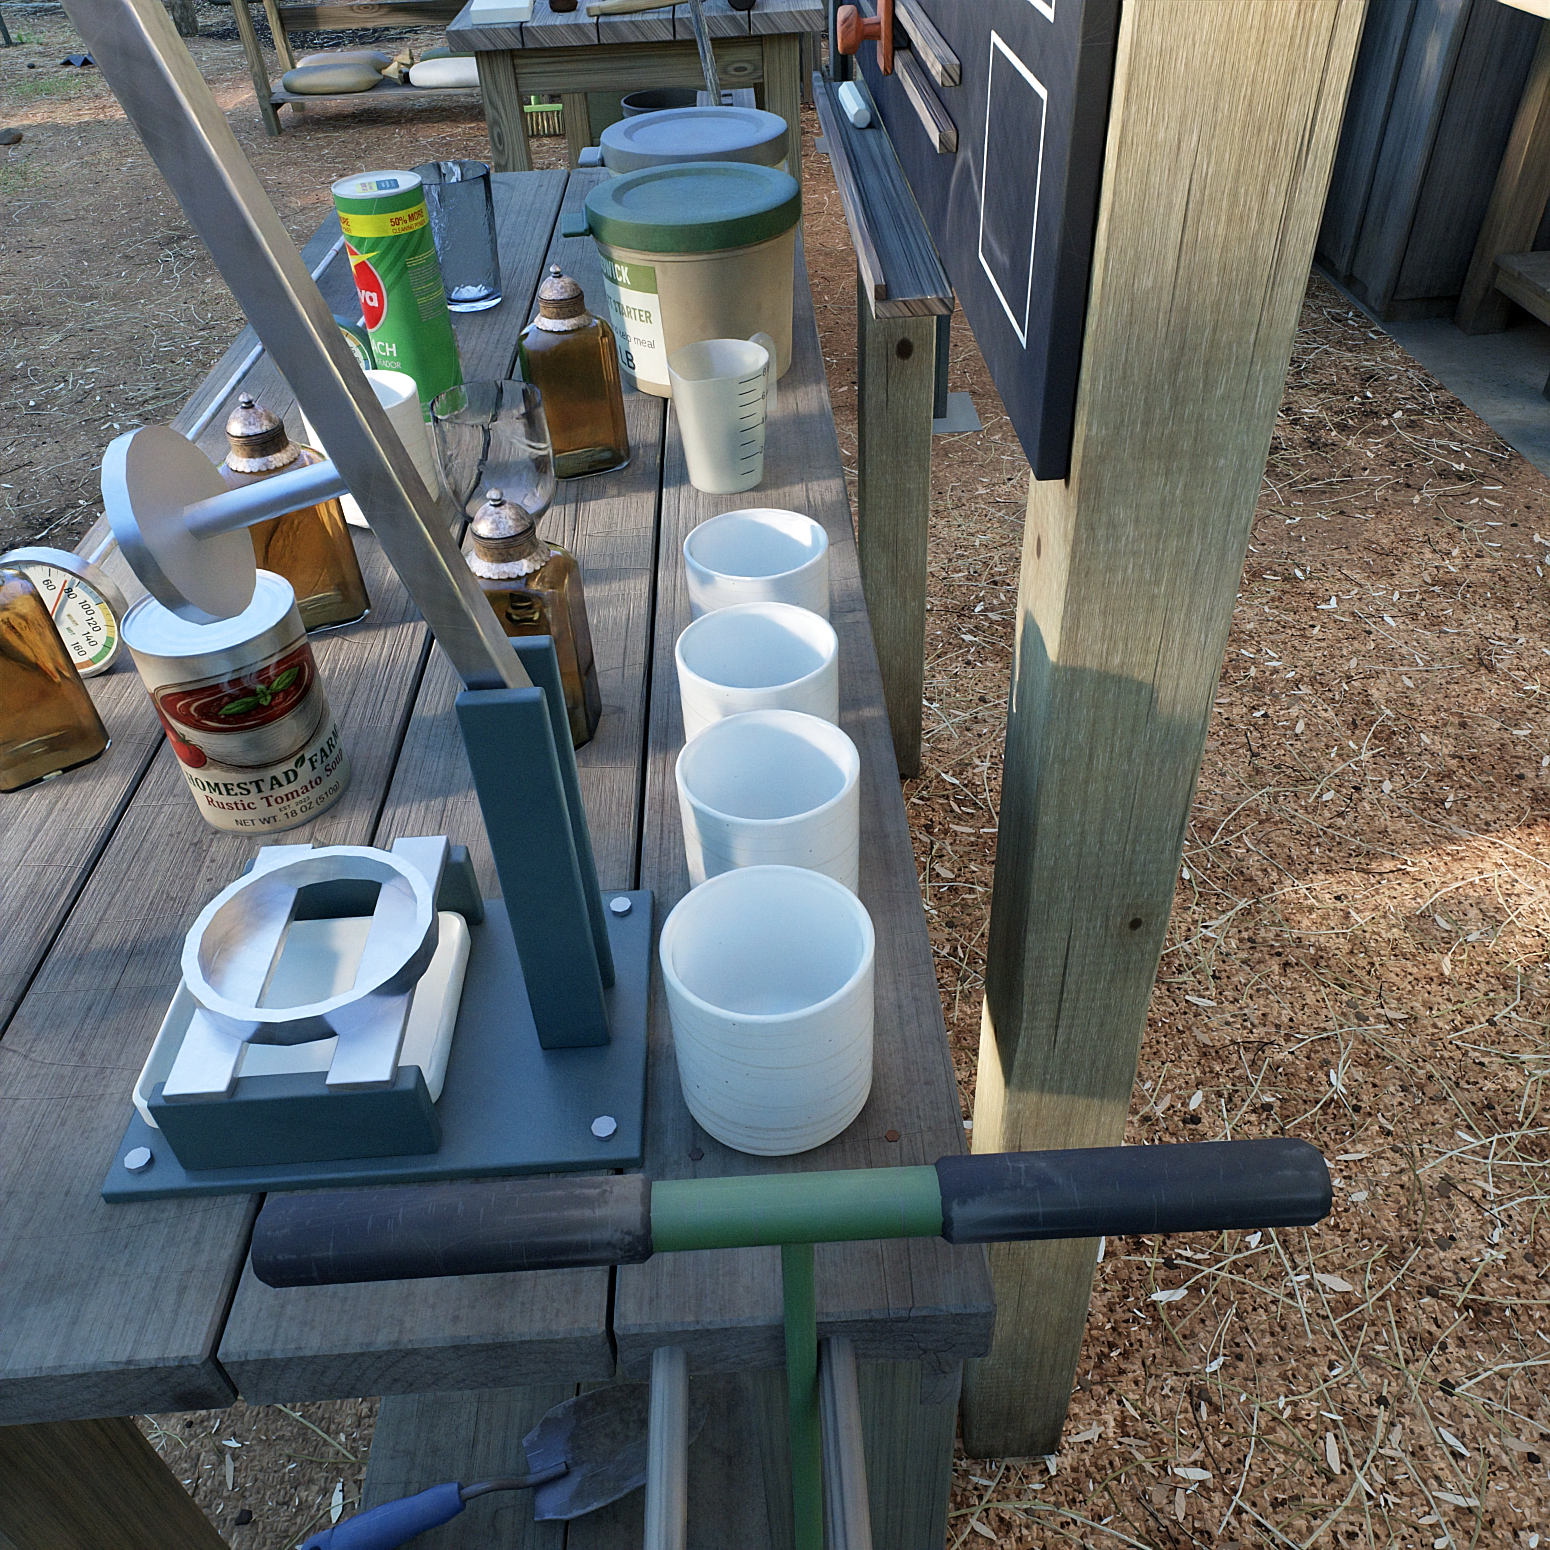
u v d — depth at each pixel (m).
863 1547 0.414
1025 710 0.727
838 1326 0.461
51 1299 0.478
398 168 5.024
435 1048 0.526
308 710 0.656
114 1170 0.510
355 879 0.581
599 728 0.733
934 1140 0.511
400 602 0.850
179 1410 0.479
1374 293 3.318
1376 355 3.201
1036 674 0.692
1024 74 0.571
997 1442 1.216
